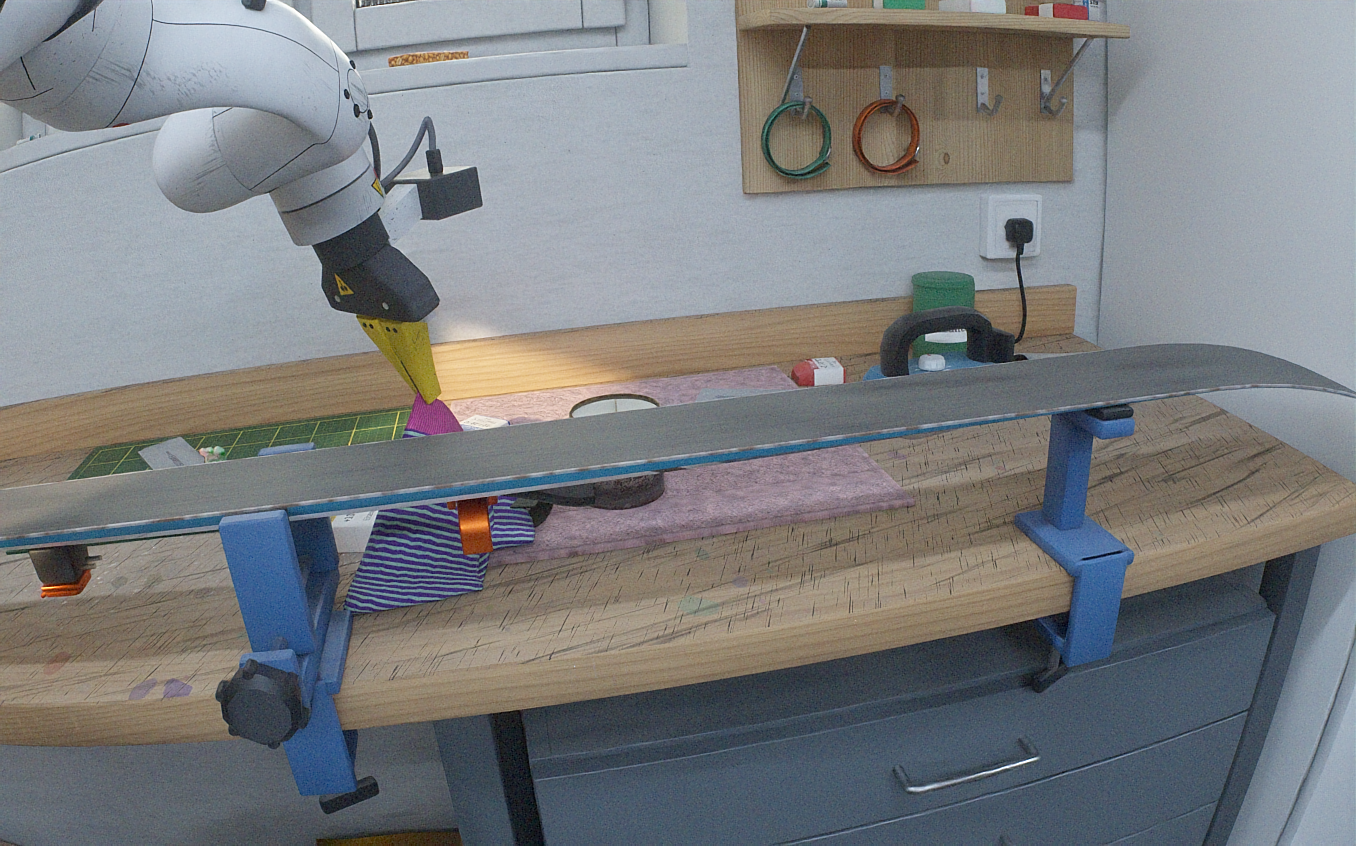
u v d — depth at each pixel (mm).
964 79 1164
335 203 612
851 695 809
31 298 1028
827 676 838
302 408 1135
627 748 764
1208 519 763
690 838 789
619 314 1202
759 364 1238
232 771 1321
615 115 1114
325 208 611
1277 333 959
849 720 786
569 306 1186
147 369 1098
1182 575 737
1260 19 868
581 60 1086
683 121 1133
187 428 1111
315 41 476
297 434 1076
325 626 650
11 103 344
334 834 1397
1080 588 698
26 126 1157
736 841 801
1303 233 888
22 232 996
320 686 597
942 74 1157
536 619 688
